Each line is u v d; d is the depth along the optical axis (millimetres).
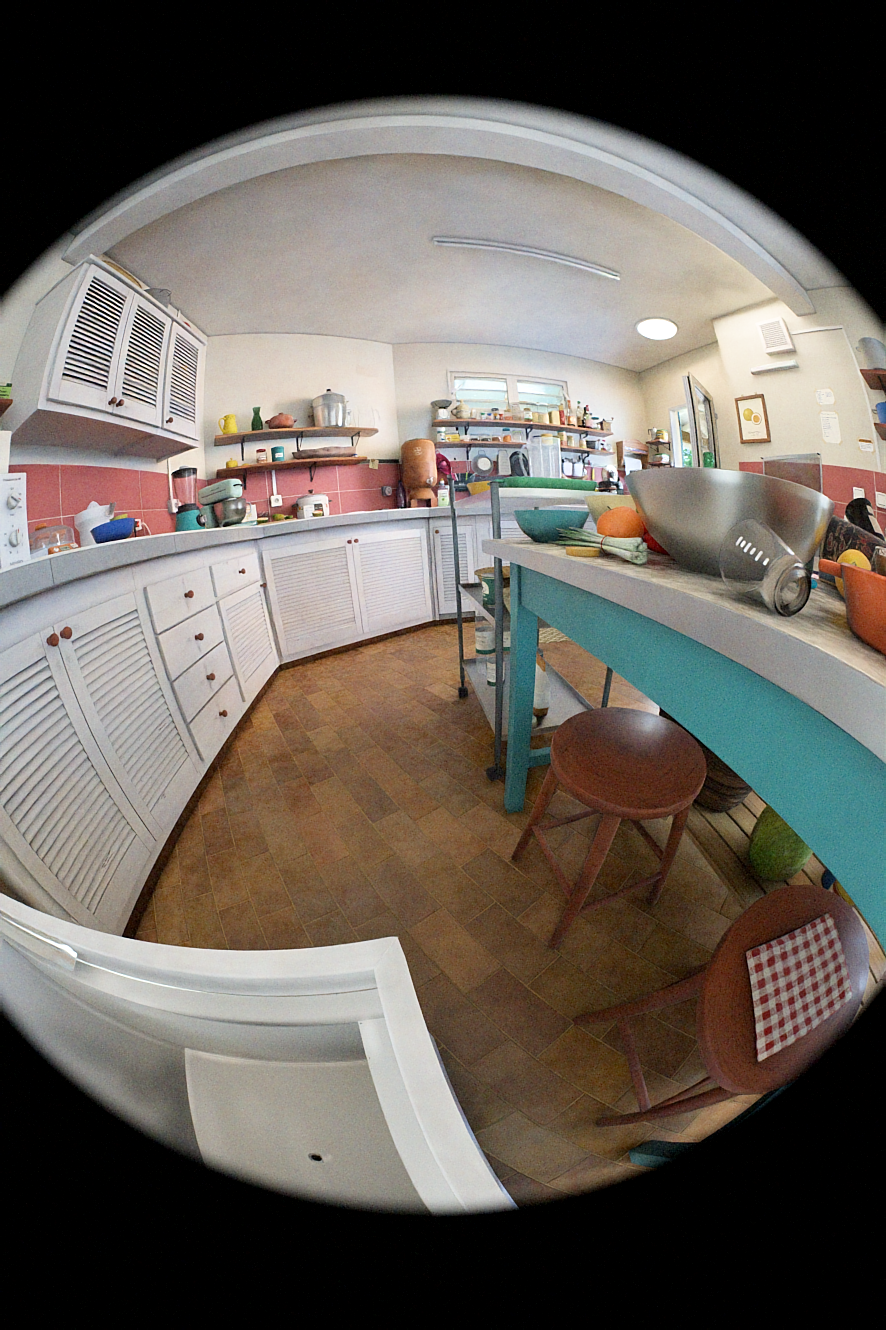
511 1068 290
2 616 300
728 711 212
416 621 2689
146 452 1174
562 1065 272
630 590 265
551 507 2454
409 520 2407
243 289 1079
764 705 173
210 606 1288
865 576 76
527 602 685
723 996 122
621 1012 263
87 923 319
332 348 2093
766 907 188
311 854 850
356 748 1340
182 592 1060
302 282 1204
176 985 138
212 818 951
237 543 1585
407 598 2566
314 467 2403
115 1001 103
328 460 2277
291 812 1008
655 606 234
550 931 589
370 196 522
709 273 605
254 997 156
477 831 915
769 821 377
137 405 785
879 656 72
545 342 2277
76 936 108
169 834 797
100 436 756
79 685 536
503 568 1439
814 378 584
